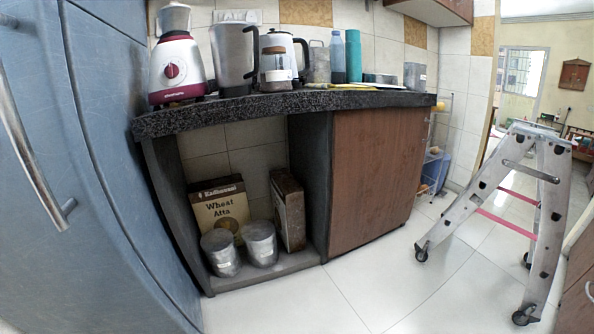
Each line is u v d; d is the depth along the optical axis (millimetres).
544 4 1550
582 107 1719
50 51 151
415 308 666
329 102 609
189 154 905
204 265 814
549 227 380
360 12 946
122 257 303
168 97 466
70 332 288
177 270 600
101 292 301
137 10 467
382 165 842
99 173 289
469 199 655
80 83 229
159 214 595
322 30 920
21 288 203
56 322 262
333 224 853
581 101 1714
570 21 1502
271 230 886
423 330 565
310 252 990
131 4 412
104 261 286
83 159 236
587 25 1299
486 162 781
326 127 695
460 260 838
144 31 562
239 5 729
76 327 293
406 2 848
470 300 616
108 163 323
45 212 206
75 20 191
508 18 2446
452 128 1388
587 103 1629
